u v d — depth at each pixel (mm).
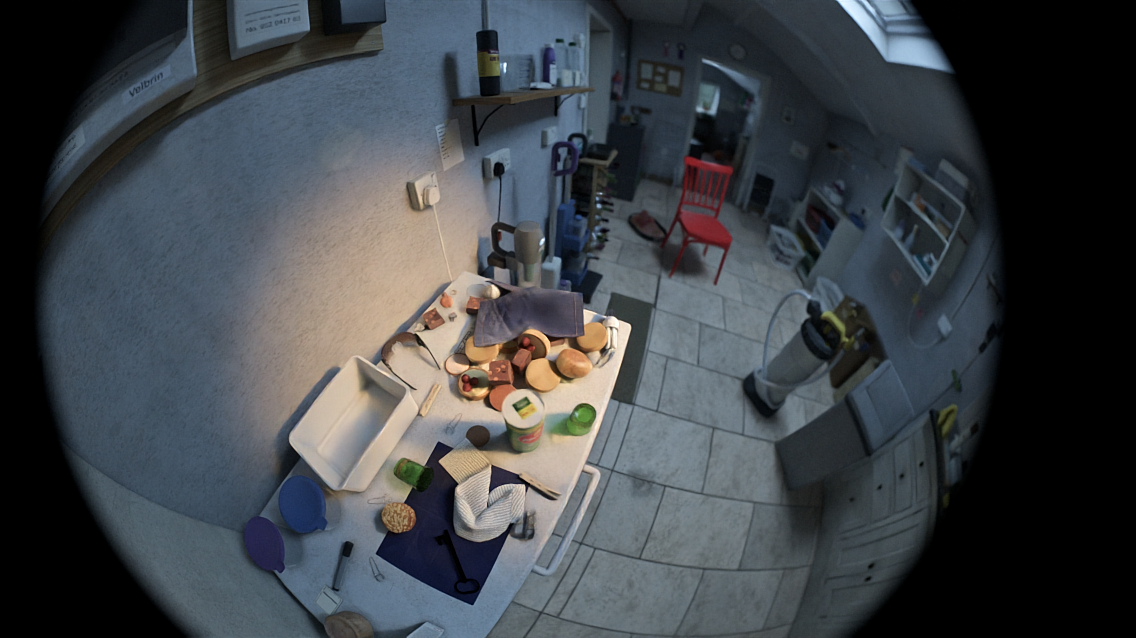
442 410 572
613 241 2520
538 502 424
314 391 561
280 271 427
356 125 474
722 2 1352
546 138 1316
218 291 304
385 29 398
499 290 806
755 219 2998
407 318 852
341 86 394
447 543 355
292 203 410
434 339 719
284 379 474
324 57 314
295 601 192
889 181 776
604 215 2896
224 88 181
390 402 579
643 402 1383
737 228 2775
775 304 1837
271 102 283
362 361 560
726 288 2013
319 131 402
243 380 371
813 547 430
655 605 559
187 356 246
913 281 568
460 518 378
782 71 1686
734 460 1034
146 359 156
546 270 1489
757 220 2981
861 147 1099
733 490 912
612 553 814
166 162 147
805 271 2007
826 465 594
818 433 719
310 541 303
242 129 257
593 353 674
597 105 2470
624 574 722
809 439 768
